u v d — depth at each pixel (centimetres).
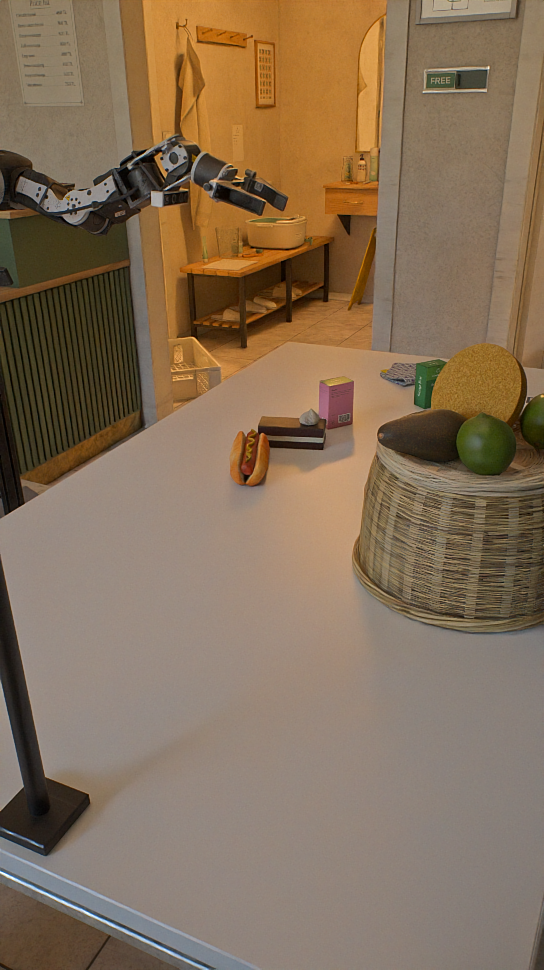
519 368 90.1
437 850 62.9
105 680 82.2
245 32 482.2
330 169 543.5
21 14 292.5
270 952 55.5
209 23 444.9
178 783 69.5
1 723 76.7
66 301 286.5
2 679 58.6
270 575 100.4
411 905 58.6
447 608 89.1
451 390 96.6
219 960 56.1
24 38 296.0
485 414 84.1
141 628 90.4
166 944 58.4
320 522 113.1
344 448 137.9
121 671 83.5
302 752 72.6
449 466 89.7
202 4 435.5
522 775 69.8
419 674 82.4
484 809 66.5
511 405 89.9
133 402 336.8
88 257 292.1
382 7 488.4
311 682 81.5
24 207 150.7
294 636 88.6
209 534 110.4
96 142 301.3
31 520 114.9
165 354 340.7
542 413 89.3
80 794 67.0
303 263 580.9
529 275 266.4
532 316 273.1
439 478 85.0
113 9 275.4
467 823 65.2
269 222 531.1
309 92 528.3
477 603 94.1
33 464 286.1
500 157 242.4
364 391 165.8
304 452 136.5
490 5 226.6
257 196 128.0
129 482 126.3
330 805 67.1
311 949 55.7
